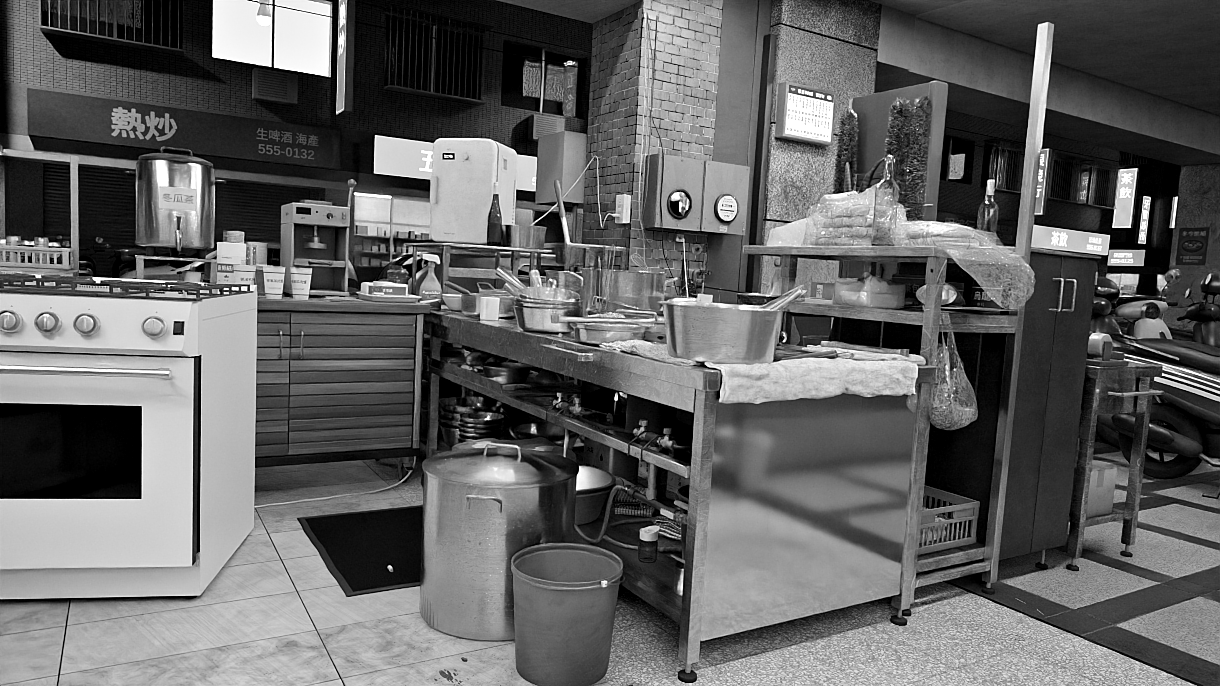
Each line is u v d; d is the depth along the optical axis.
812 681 2.145
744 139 5.204
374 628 2.309
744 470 2.133
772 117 5.201
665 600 2.225
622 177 4.831
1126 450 4.886
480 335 3.290
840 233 2.880
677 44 4.790
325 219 3.659
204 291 2.709
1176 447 4.546
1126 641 2.512
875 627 2.509
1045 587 2.939
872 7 5.540
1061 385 2.984
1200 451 4.481
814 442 2.257
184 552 2.342
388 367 3.660
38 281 2.383
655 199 4.677
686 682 2.099
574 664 2.021
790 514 2.239
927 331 2.530
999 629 2.547
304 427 3.498
